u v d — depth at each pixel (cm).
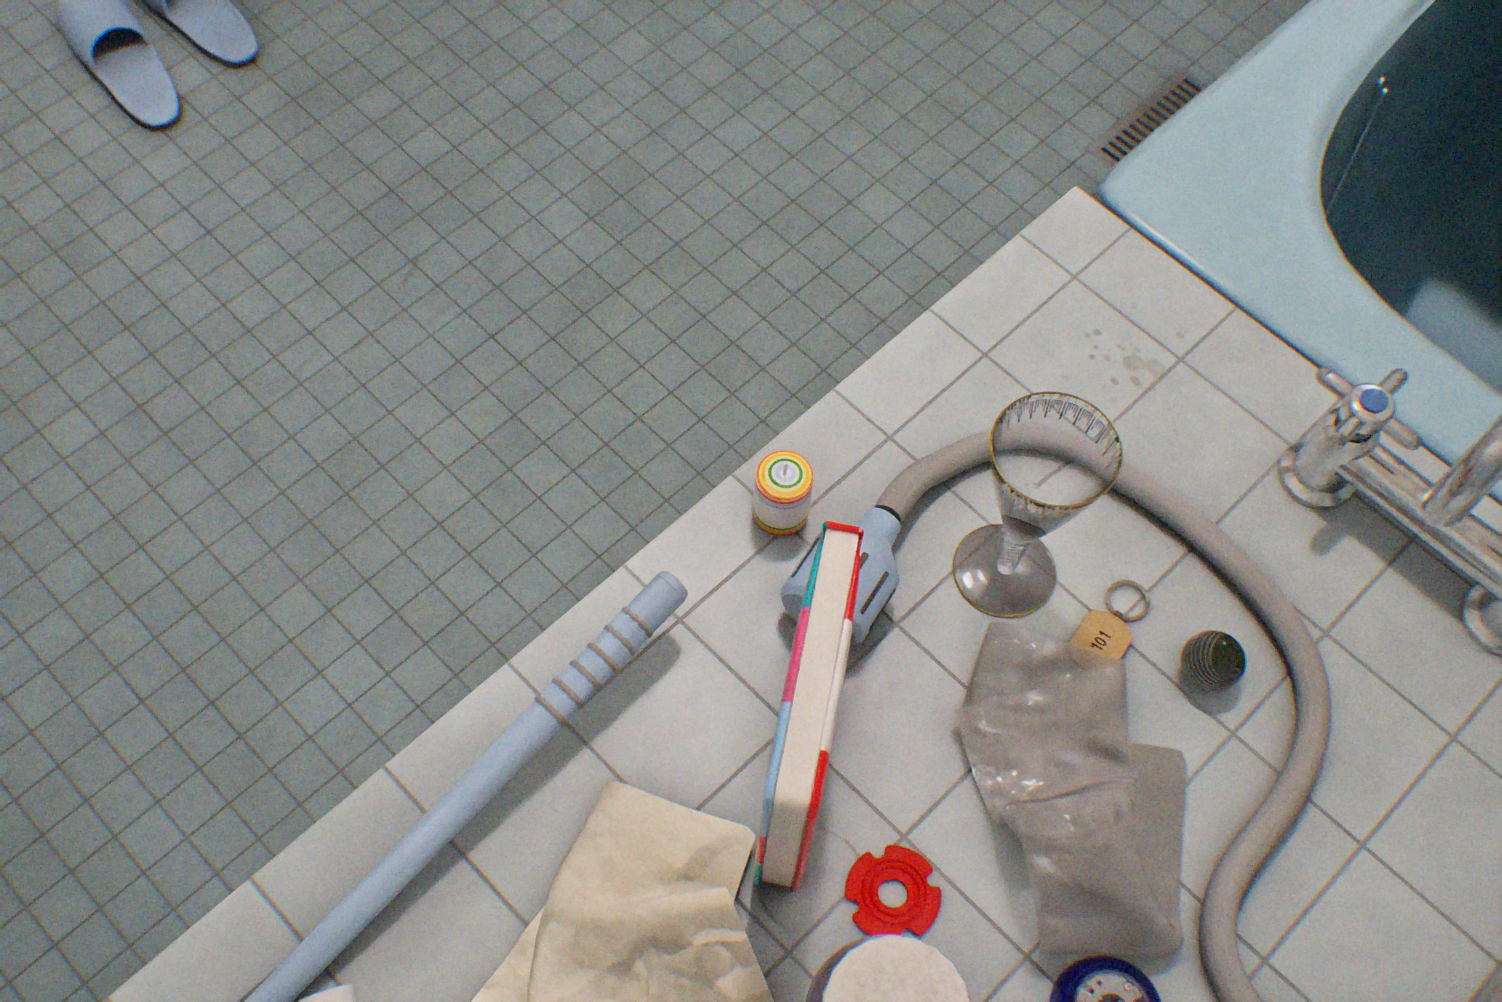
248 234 195.3
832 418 113.1
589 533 177.2
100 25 202.0
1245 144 126.2
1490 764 102.2
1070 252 120.7
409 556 175.2
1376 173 162.1
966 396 114.3
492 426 183.4
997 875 97.8
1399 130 157.0
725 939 92.2
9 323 188.2
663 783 100.0
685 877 95.9
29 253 193.1
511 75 208.7
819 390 187.0
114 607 171.3
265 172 200.0
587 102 206.9
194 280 191.9
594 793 99.6
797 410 185.6
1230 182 124.3
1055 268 119.9
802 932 95.9
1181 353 116.6
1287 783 99.1
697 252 196.0
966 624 105.8
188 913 156.2
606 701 102.5
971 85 210.2
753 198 200.2
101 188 198.1
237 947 94.5
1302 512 110.5
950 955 95.5
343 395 184.8
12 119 202.9
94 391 184.1
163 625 170.5
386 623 171.4
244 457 180.5
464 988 93.8
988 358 115.9
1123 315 118.0
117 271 192.2
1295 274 120.3
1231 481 111.6
